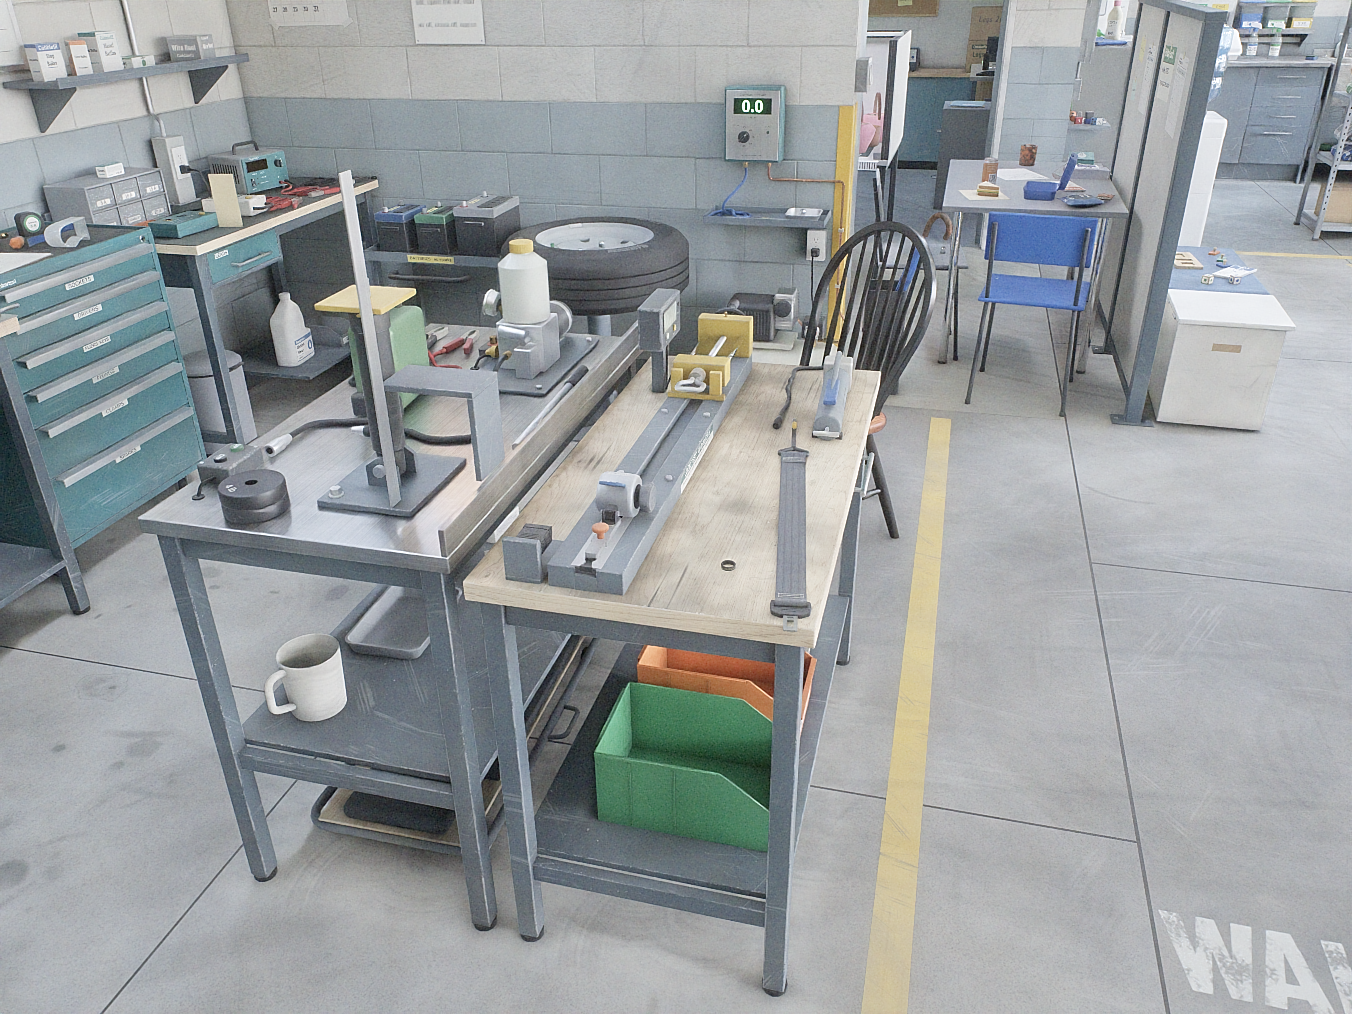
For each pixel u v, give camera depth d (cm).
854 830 226.3
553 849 194.4
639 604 157.7
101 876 218.6
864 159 545.5
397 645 229.2
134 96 388.7
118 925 207.2
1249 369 398.6
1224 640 286.1
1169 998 188.6
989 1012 186.7
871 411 225.8
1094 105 730.1
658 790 192.9
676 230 396.4
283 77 438.2
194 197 411.2
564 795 206.9
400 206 427.7
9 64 335.1
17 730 261.3
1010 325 532.6
